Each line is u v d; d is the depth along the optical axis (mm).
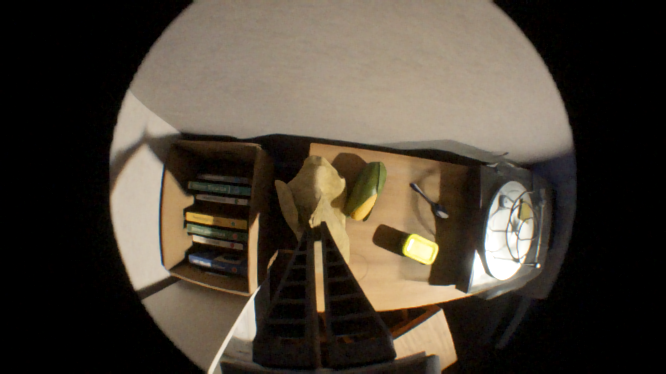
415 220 513
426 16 151
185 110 388
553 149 349
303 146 673
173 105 351
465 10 120
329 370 71
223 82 296
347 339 894
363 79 291
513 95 233
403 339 481
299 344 968
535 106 227
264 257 583
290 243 1045
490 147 480
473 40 162
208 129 529
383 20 171
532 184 417
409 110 371
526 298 880
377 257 486
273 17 168
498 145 453
